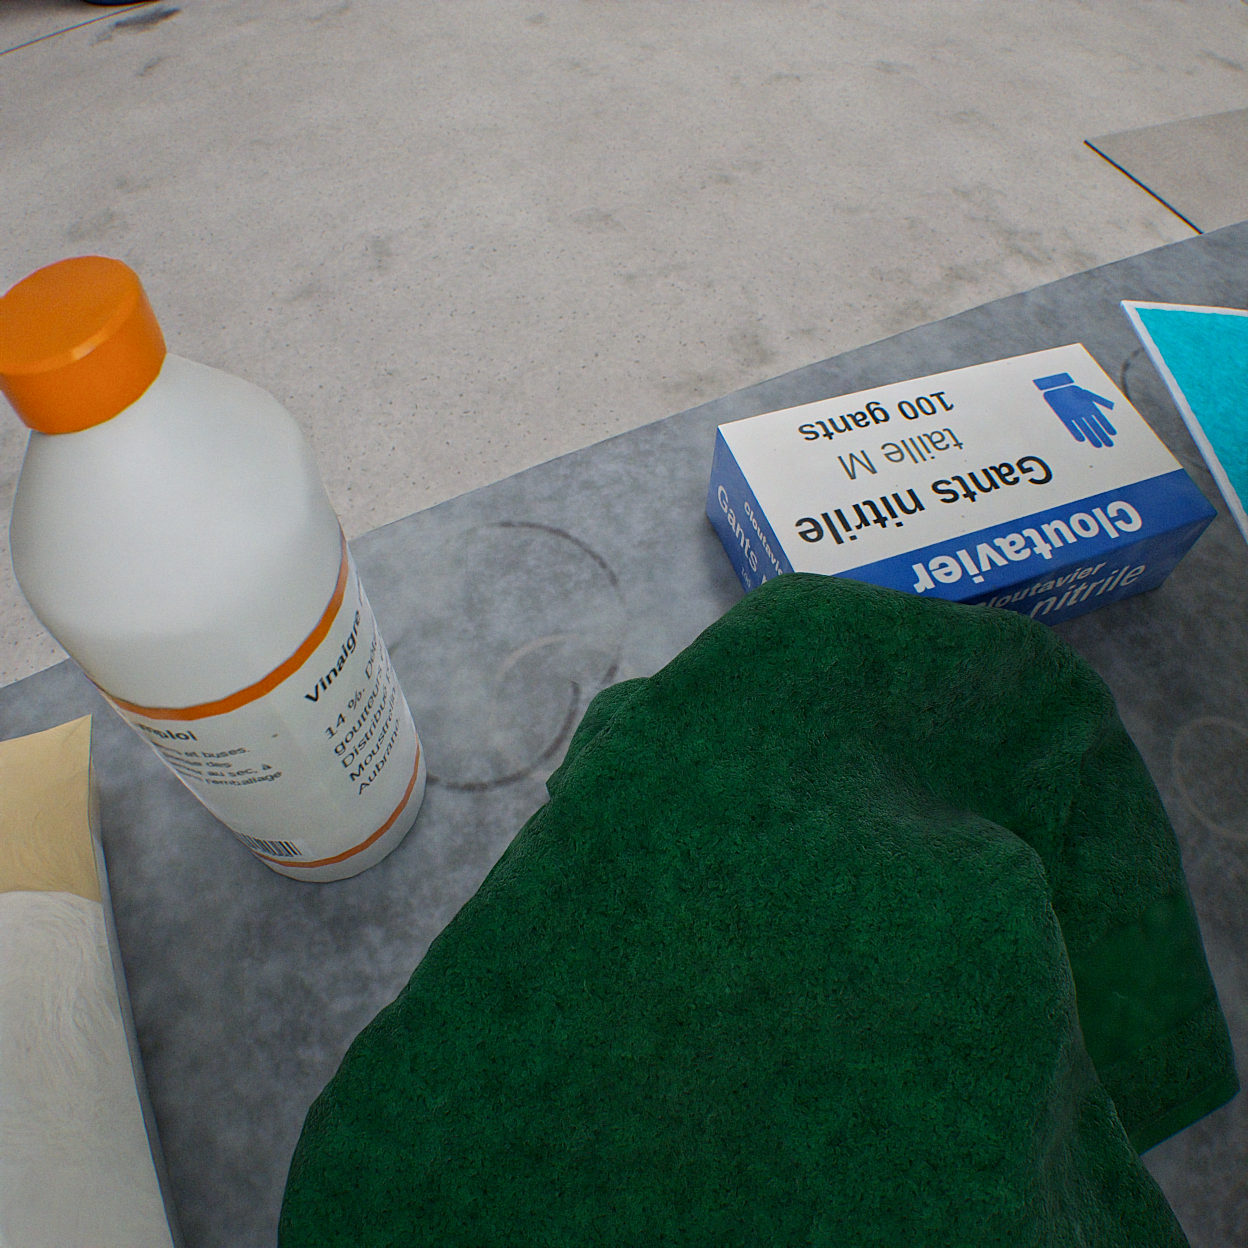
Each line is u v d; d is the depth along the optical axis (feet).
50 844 0.965
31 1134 0.754
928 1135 0.891
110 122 3.628
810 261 3.050
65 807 1.021
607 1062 0.969
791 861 1.004
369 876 1.166
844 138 3.528
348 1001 1.079
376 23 4.101
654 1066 0.968
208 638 0.681
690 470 1.551
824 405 1.367
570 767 1.082
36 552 0.634
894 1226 0.856
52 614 0.646
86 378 0.547
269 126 3.544
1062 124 3.724
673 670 1.090
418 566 1.433
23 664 2.139
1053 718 1.166
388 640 1.359
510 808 1.222
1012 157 3.523
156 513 0.625
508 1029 0.979
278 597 0.716
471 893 1.158
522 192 3.245
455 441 2.557
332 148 3.430
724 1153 0.951
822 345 2.811
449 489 2.461
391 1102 0.931
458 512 1.493
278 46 3.985
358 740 0.945
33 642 2.175
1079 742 1.125
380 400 2.643
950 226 3.209
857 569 1.203
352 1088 0.935
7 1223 0.691
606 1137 0.956
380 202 3.210
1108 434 1.358
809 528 1.238
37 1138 0.754
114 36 4.166
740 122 3.567
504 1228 0.921
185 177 3.340
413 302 2.890
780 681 1.088
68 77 3.921
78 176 3.382
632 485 1.531
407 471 2.494
